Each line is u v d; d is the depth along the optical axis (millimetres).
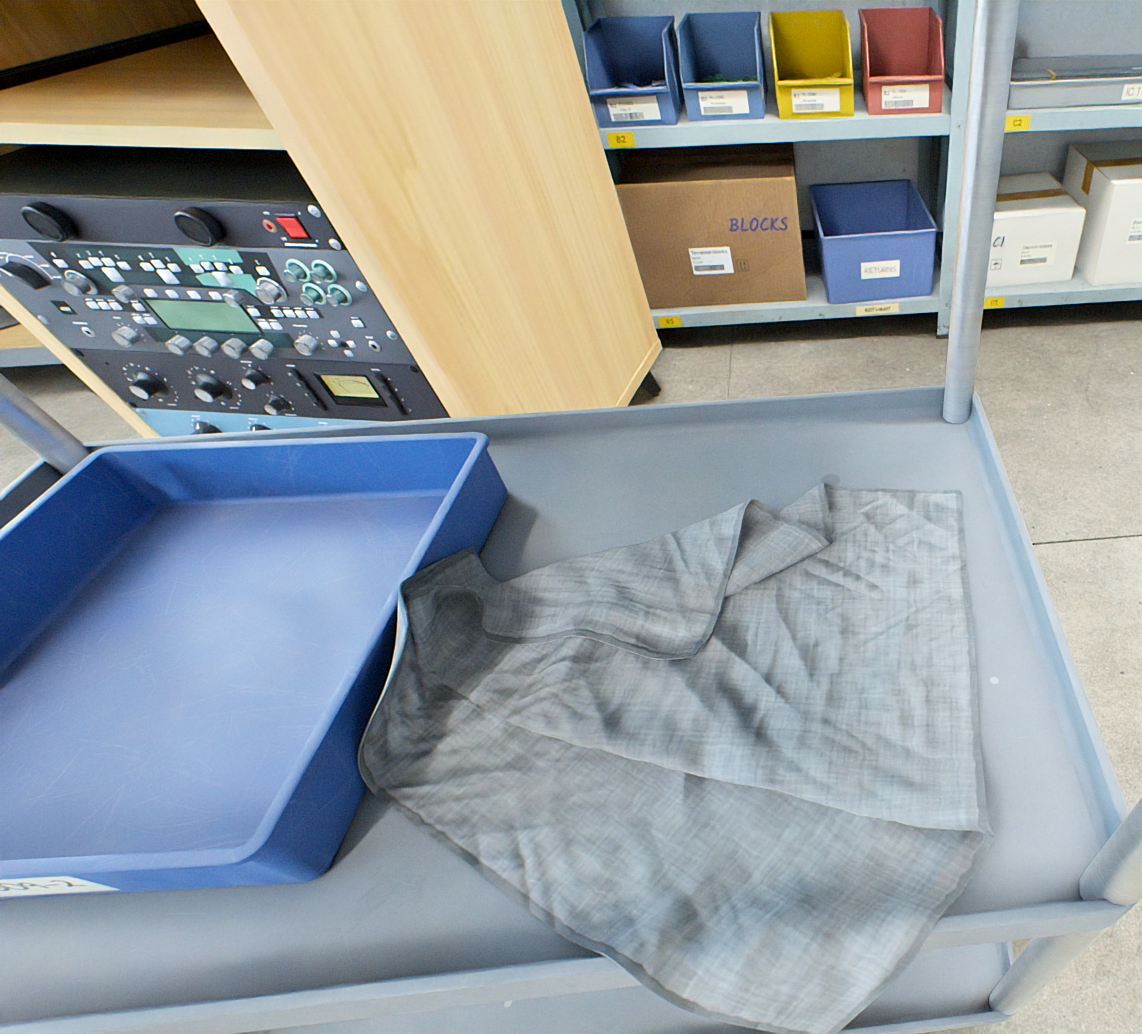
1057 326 1662
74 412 1452
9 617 398
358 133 664
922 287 1538
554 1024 572
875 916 282
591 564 423
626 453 526
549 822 330
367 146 676
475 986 266
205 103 705
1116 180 1439
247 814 332
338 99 641
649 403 1455
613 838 324
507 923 301
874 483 500
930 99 1262
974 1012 574
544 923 301
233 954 293
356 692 335
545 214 979
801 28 1336
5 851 321
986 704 373
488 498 464
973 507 481
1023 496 1243
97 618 416
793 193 1372
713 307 1532
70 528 431
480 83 827
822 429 545
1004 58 362
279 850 288
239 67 572
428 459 471
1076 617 1053
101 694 379
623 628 390
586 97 1063
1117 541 1163
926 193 1729
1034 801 336
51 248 725
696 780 344
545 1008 580
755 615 415
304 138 612
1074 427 1383
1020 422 1397
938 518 472
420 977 286
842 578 435
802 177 1689
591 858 318
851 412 551
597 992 588
